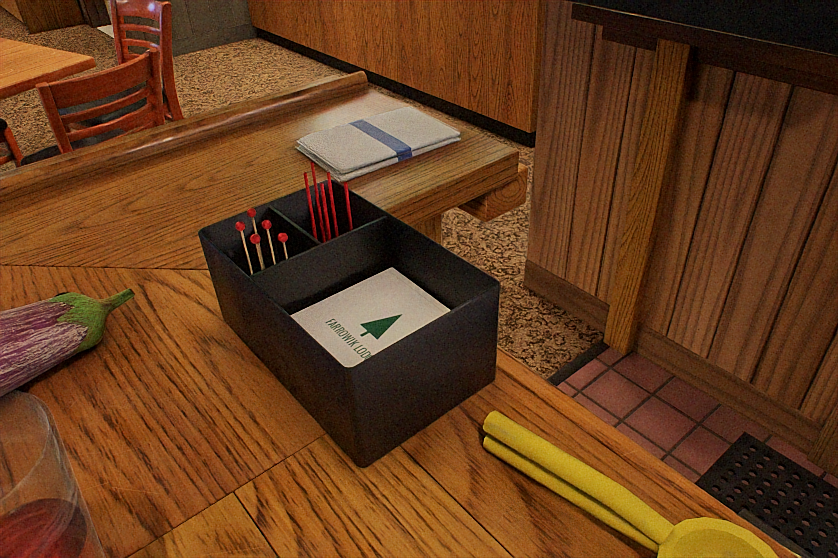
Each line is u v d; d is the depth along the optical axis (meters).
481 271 0.491
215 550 0.423
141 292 0.662
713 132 1.574
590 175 1.941
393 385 0.446
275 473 0.471
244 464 0.479
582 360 2.070
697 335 1.873
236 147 0.949
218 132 0.993
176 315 0.628
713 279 1.750
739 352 1.781
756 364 1.757
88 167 0.890
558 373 2.026
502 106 3.385
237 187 0.845
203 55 4.997
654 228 1.797
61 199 0.837
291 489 0.460
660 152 1.663
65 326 0.552
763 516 1.588
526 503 0.443
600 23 1.539
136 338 0.602
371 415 0.444
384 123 0.959
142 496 0.460
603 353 2.099
